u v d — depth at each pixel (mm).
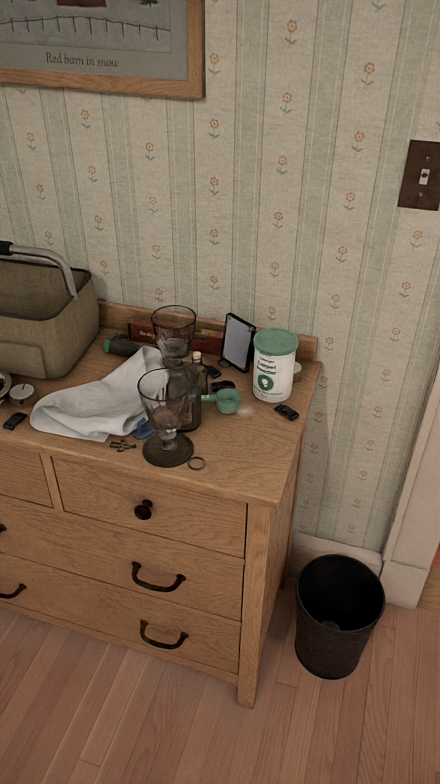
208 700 1491
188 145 1105
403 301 1162
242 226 1170
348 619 1620
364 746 1410
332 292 1196
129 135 1128
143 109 1090
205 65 1013
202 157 1111
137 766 1373
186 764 1377
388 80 945
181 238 1226
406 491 1422
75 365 1254
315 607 1625
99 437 1076
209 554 1135
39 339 1140
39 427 1093
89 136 1153
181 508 1077
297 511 1622
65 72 1077
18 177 1256
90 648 1596
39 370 1174
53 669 1550
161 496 1074
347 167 1043
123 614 1384
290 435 1086
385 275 1141
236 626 1265
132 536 1179
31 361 1165
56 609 1473
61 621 1503
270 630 1640
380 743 1415
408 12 884
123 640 1462
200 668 1436
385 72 939
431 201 1030
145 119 1100
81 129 1150
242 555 1107
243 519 1043
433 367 1229
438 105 945
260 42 967
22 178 1255
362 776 1360
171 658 1451
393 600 1689
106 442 1069
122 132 1128
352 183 1057
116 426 1054
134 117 1104
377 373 1279
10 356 1171
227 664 1377
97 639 1616
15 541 1332
